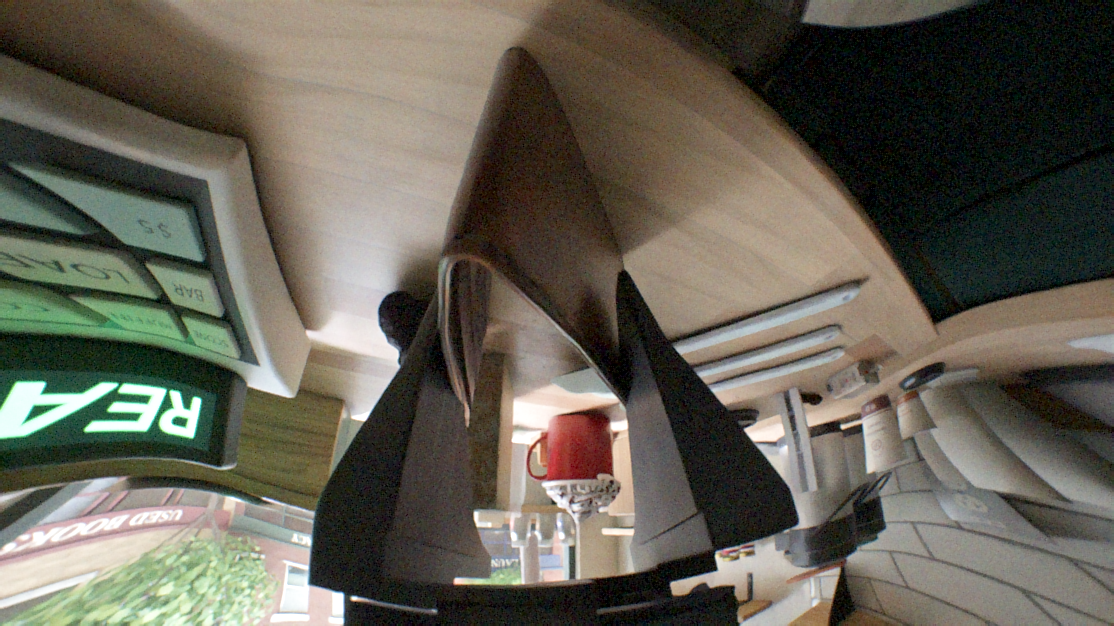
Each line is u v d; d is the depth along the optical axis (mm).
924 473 571
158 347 161
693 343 249
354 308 224
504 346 273
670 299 216
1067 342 296
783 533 617
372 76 96
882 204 444
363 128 114
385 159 127
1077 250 261
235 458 182
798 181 133
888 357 317
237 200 107
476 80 102
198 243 105
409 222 158
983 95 331
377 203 147
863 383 305
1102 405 378
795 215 150
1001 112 317
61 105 76
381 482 63
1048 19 319
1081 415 468
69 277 108
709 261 183
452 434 98
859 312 228
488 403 261
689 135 120
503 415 280
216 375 176
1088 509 462
